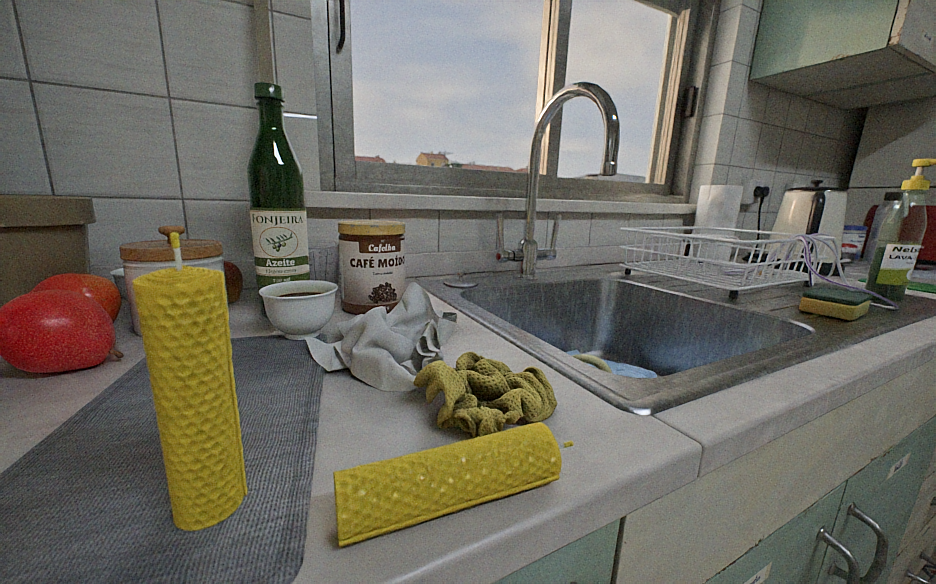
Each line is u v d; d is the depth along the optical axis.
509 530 0.184
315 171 0.665
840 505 0.515
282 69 0.611
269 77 0.567
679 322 0.690
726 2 1.112
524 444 0.203
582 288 0.796
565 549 0.242
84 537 0.169
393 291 0.517
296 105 0.631
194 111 0.572
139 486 0.199
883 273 0.675
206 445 0.168
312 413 0.270
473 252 0.822
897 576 0.852
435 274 0.791
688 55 1.171
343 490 0.167
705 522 0.329
